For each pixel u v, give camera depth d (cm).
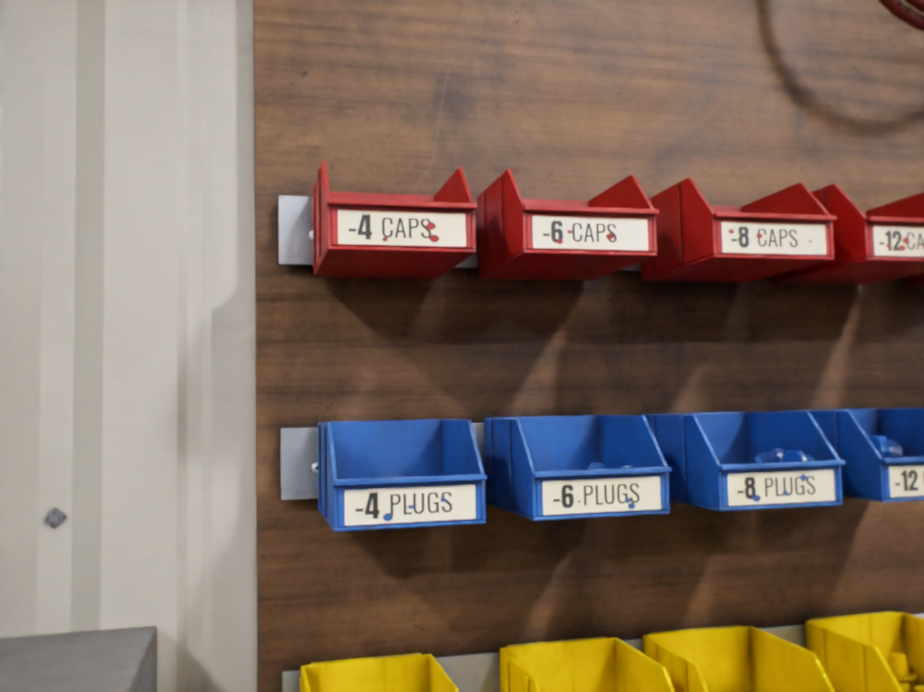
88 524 74.4
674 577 83.1
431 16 82.1
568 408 82.0
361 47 80.3
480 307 80.8
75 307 76.7
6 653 65.7
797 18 91.6
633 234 69.0
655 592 82.5
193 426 76.5
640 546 82.5
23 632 73.0
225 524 76.0
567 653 78.5
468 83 82.4
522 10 84.4
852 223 75.7
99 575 73.5
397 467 76.3
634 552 82.3
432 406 79.0
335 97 79.3
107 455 74.3
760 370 87.1
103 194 76.1
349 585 75.9
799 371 88.1
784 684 77.5
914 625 85.3
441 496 63.7
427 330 79.5
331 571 75.7
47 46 78.1
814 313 89.1
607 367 83.3
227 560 75.8
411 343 79.0
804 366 88.3
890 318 91.2
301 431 75.0
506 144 82.8
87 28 78.2
